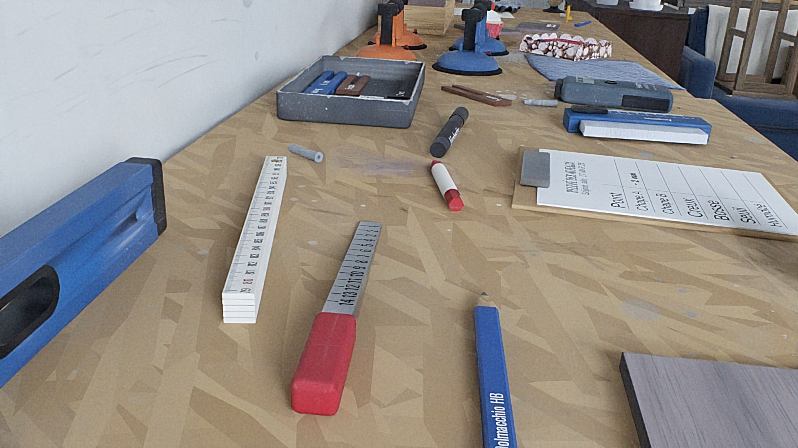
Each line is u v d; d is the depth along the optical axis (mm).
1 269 280
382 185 544
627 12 2993
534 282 403
